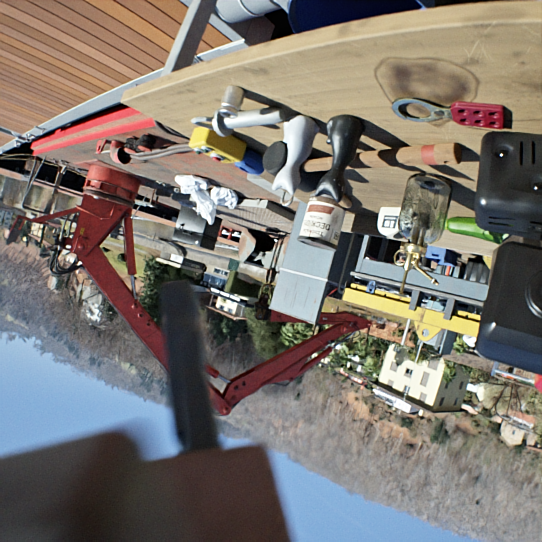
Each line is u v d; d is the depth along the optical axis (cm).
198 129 64.6
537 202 31.1
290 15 65.8
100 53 194.8
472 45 25.9
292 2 62.1
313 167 61.2
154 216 1346.7
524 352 27.7
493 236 66.0
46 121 373.6
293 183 50.8
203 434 11.2
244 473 9.5
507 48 24.5
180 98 54.4
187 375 12.7
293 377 732.5
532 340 26.6
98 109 299.6
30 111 341.4
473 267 455.2
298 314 368.8
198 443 10.9
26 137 454.9
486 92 31.5
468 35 25.0
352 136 46.2
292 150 50.9
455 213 73.0
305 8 68.4
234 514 8.6
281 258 761.7
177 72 49.5
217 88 48.3
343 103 43.6
